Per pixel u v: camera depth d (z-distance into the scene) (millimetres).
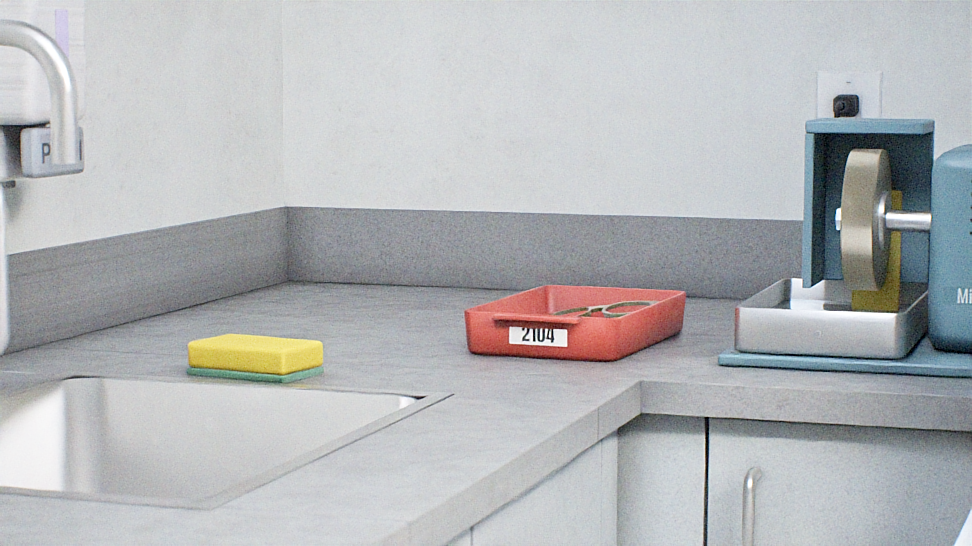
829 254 2165
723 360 1973
